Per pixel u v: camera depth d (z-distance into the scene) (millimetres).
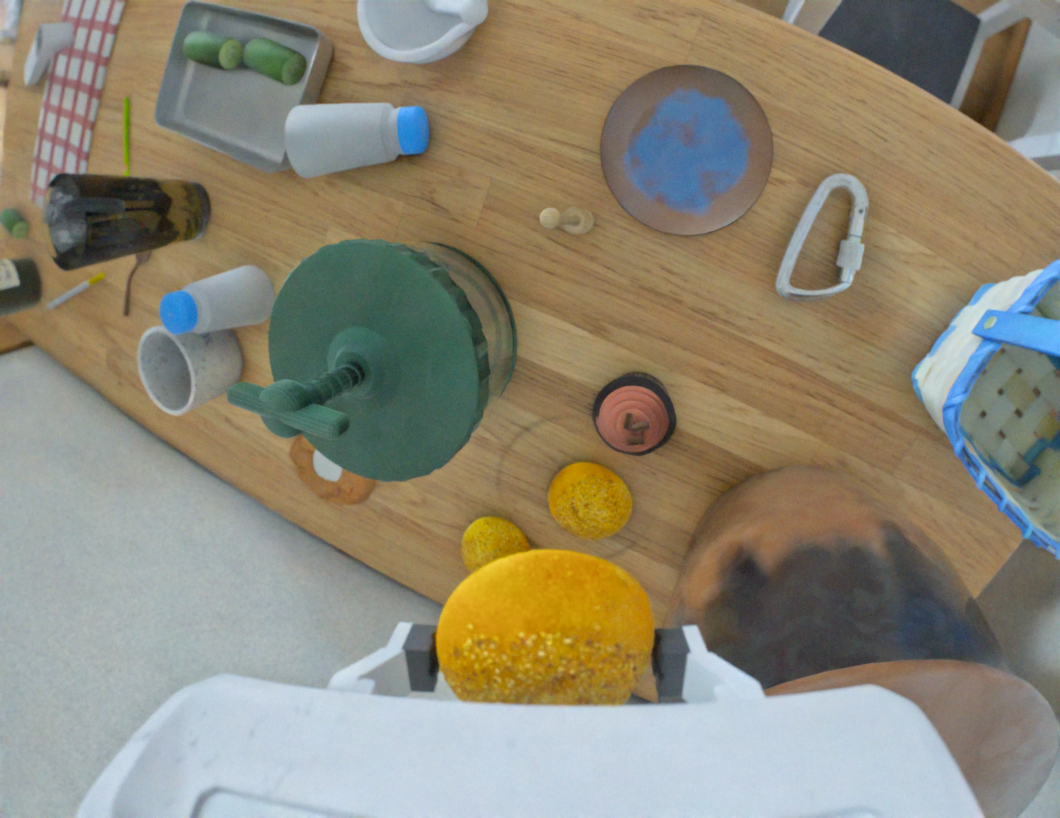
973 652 188
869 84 301
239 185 461
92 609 391
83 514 473
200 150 459
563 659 138
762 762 96
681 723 111
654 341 410
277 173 446
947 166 303
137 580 443
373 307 340
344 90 403
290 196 451
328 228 452
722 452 426
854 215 326
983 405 345
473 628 143
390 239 440
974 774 167
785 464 414
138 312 558
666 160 354
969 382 252
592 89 356
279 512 595
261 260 483
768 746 100
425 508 529
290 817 85
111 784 76
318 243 459
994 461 343
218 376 492
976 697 165
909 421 373
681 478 443
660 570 480
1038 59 659
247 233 477
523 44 356
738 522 348
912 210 322
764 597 263
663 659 151
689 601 321
